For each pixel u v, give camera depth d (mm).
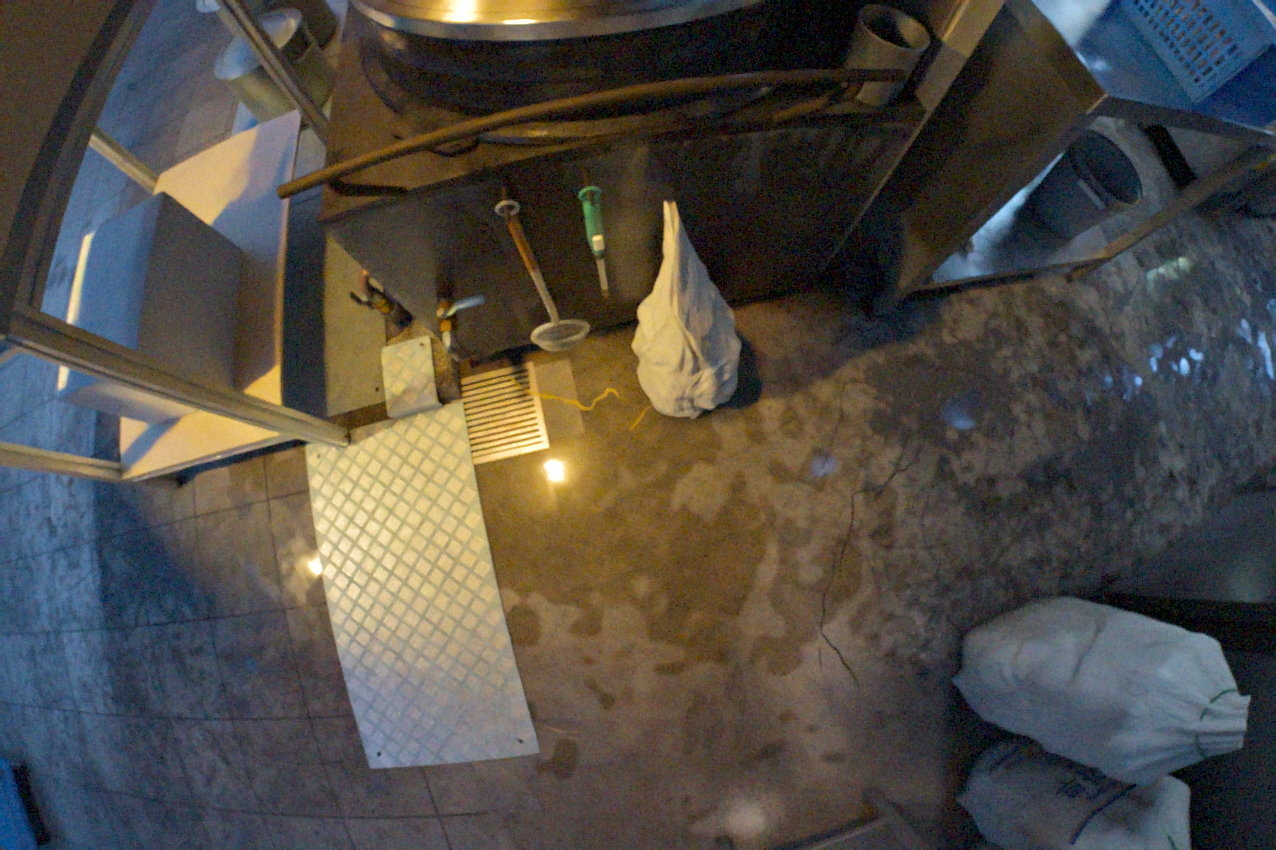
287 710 1024
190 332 827
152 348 713
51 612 1026
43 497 1109
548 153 573
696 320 765
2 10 195
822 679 1069
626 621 1097
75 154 391
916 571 1121
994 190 683
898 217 980
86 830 849
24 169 302
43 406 1179
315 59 1272
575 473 1164
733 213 810
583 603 1104
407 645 1071
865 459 1176
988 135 650
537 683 1064
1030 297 1279
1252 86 347
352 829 961
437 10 432
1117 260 1324
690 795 1010
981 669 933
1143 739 507
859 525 1144
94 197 1373
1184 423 1206
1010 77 556
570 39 461
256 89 1176
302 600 1088
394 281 753
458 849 964
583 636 1089
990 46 564
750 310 1250
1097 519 1143
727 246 923
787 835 984
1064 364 1237
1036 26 454
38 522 1090
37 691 954
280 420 885
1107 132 1464
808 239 957
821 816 994
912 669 1071
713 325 829
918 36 528
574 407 1195
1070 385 1224
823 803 1001
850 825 986
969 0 449
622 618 1098
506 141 582
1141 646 631
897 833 814
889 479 1166
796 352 1229
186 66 1521
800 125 610
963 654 1063
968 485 1164
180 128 1427
